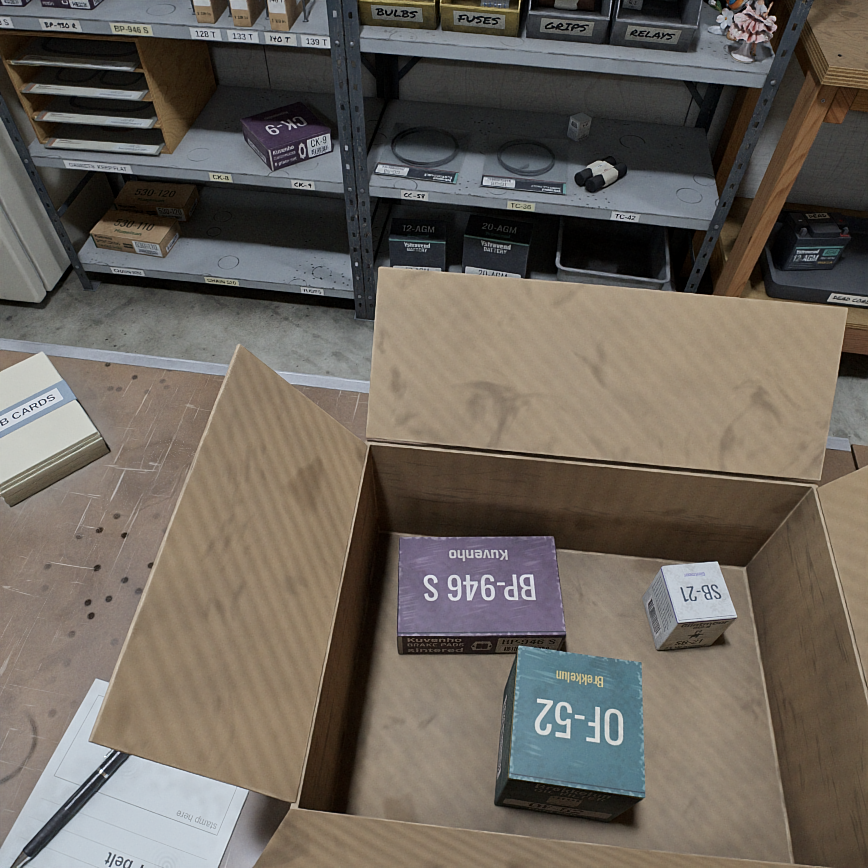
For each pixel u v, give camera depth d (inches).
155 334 81.44
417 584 21.28
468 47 56.81
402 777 19.41
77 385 28.11
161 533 24.10
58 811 18.41
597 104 76.96
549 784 15.97
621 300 18.93
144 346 80.24
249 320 83.10
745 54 55.87
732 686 21.08
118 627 22.03
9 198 74.27
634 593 22.90
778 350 18.85
